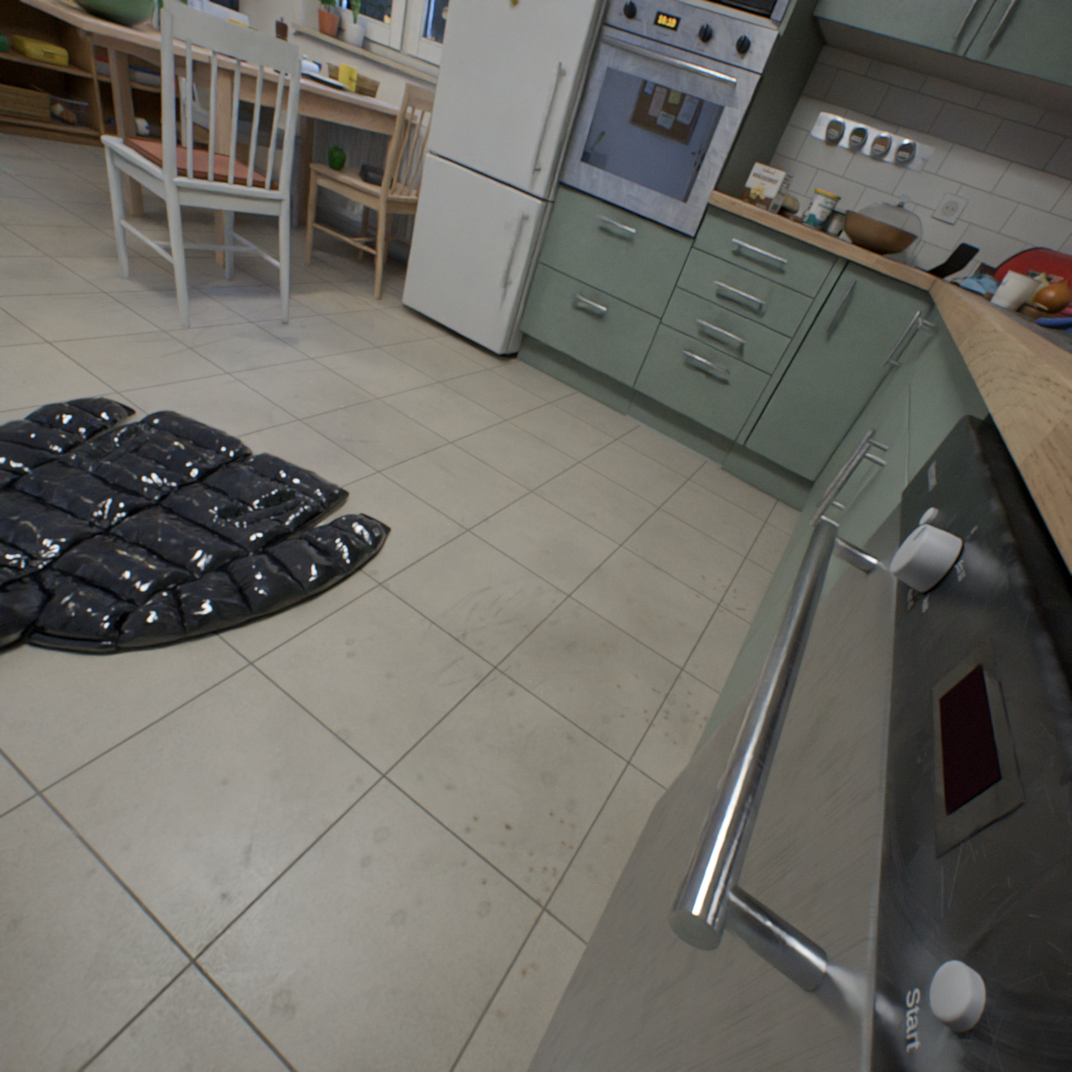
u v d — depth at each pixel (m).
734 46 1.785
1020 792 0.178
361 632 1.179
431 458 1.789
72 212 2.486
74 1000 0.646
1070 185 1.952
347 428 1.779
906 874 0.207
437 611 1.290
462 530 1.551
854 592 0.544
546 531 1.667
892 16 1.775
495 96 2.138
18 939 0.671
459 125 2.249
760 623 1.200
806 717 0.450
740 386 2.197
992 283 1.632
